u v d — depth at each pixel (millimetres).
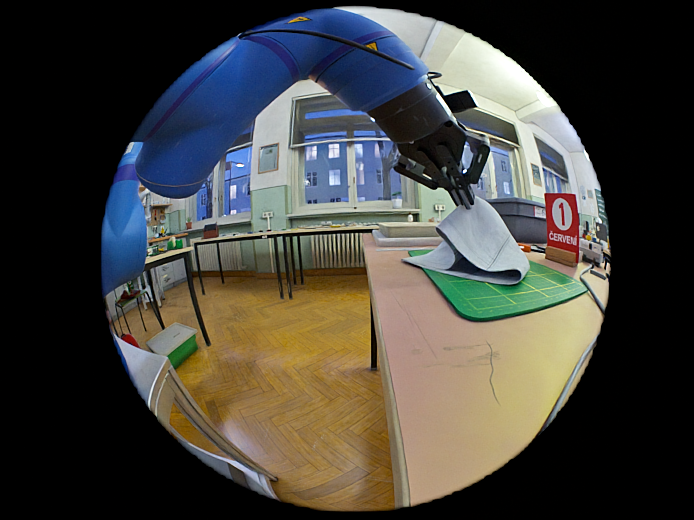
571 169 2253
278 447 463
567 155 2169
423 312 143
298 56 80
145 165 61
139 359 121
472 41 591
